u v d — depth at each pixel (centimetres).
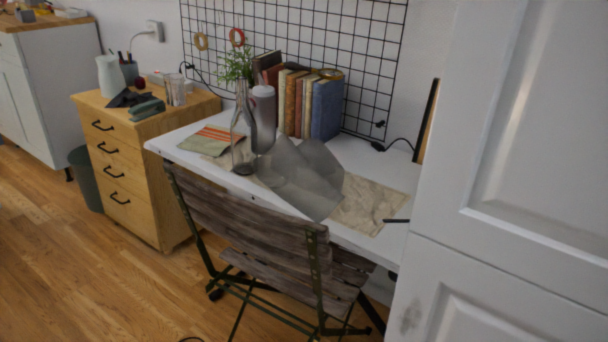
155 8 171.3
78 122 212.6
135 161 149.2
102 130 147.7
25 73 185.0
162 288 159.1
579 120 39.3
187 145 120.7
